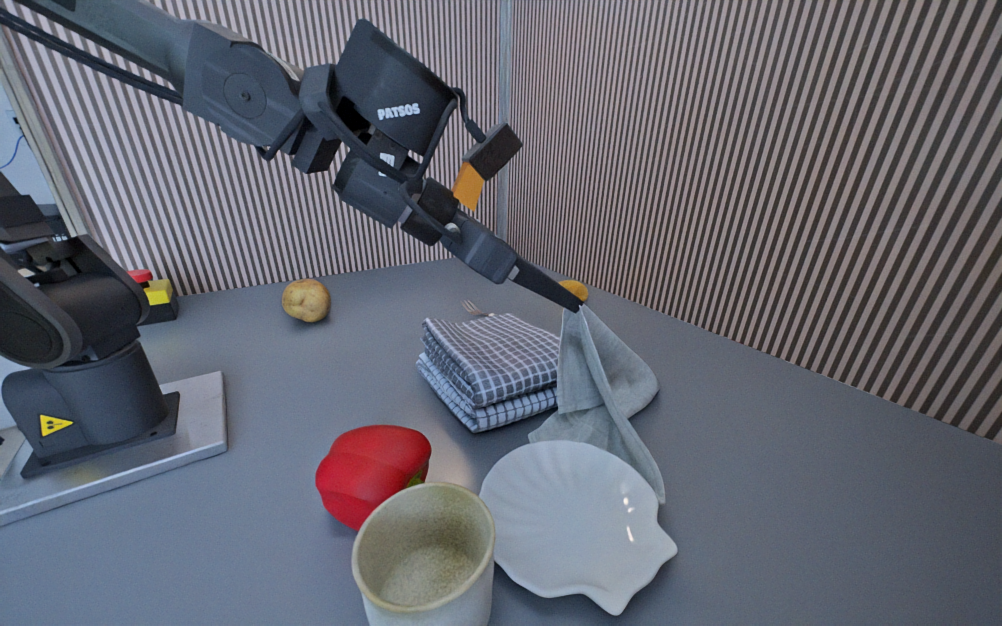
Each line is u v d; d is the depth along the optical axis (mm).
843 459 387
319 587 260
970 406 428
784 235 538
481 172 303
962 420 436
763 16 503
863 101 444
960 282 414
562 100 815
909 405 470
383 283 832
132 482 333
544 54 828
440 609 184
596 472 347
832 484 356
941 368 440
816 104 479
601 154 764
